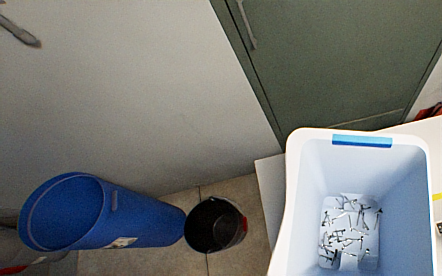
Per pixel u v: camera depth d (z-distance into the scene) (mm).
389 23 704
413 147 372
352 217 650
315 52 730
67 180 903
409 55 858
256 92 822
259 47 661
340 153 412
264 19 591
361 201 682
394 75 943
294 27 633
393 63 875
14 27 447
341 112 1092
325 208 659
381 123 1311
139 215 1002
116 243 957
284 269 305
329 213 653
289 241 317
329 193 658
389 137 366
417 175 389
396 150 386
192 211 1168
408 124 769
